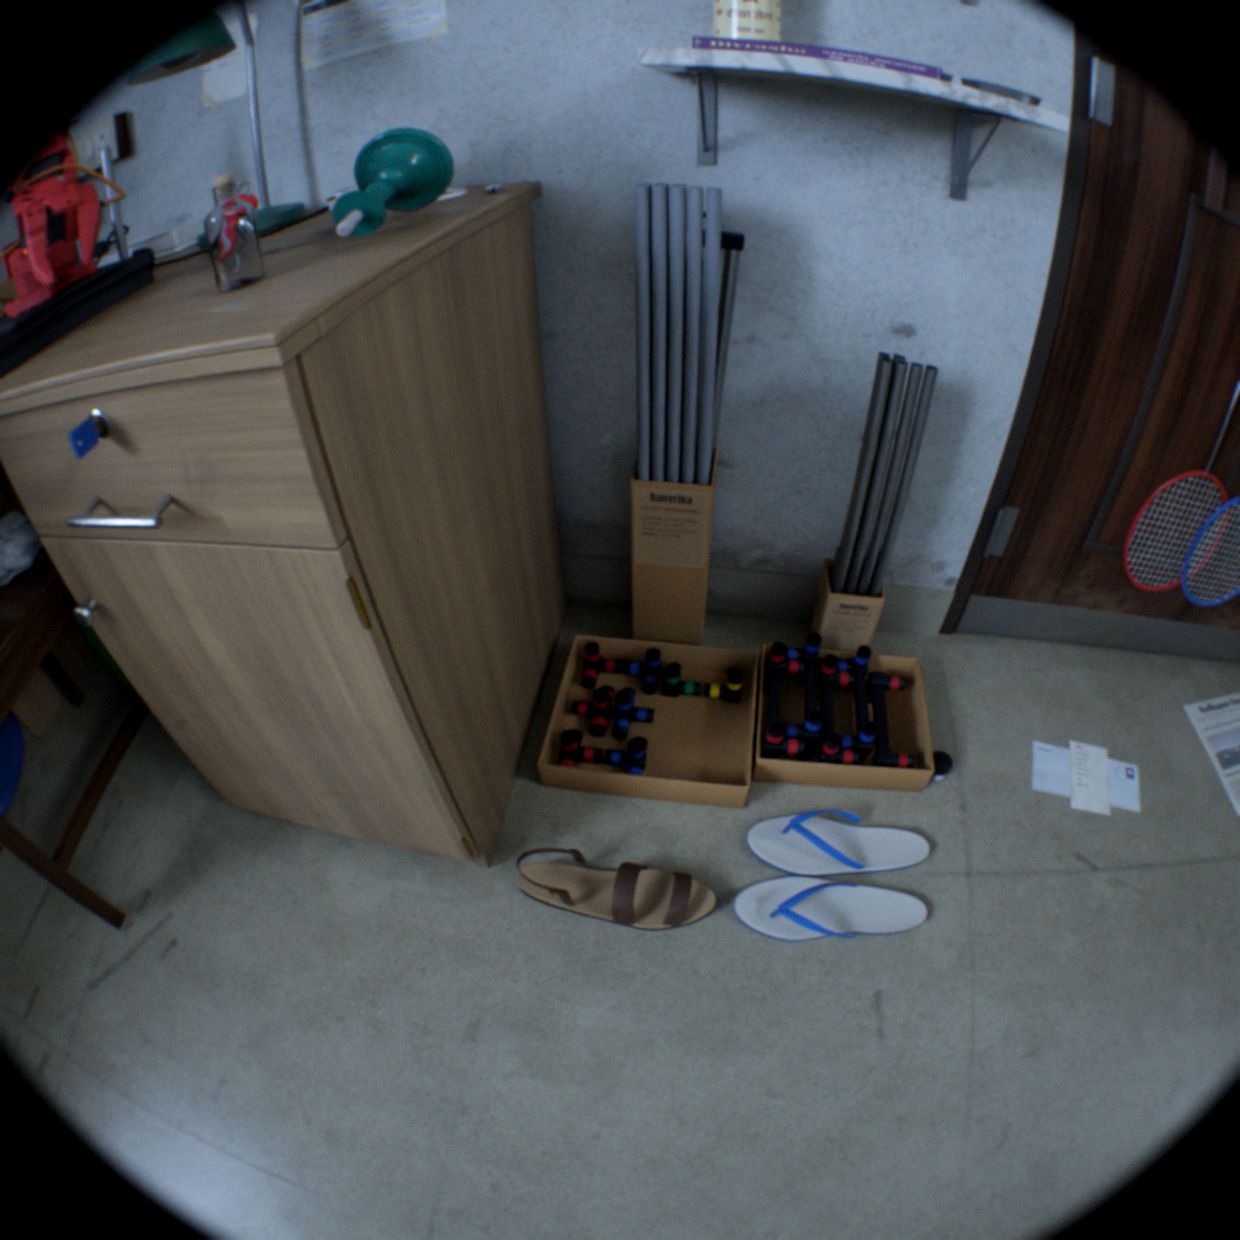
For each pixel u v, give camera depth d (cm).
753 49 42.8
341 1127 59.1
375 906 82.6
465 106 63.4
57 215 29.0
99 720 103.0
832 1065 66.5
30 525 66.0
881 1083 63.9
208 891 81.6
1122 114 46.7
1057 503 93.0
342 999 72.4
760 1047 69.1
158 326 37.6
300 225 62.1
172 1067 60.5
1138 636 108.7
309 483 41.0
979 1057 64.3
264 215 63.5
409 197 55.5
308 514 43.1
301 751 68.4
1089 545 96.5
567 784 95.5
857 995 73.1
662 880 85.0
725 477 101.1
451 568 66.2
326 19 51.5
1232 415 72.4
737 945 79.3
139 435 39.3
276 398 36.4
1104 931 74.1
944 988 72.3
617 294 82.2
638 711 103.0
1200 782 89.7
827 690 101.4
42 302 39.9
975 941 76.6
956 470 92.9
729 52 42.5
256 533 45.1
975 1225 45.9
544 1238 50.2
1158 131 46.2
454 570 67.0
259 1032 67.2
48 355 39.8
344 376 41.4
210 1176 49.3
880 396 76.8
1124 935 72.9
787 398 89.8
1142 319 67.6
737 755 99.9
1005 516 96.7
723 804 93.7
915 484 96.1
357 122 64.8
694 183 69.3
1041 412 82.8
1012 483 92.4
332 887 84.2
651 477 91.8
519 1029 71.2
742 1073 66.7
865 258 72.8
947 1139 56.5
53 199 28.2
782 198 69.0
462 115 64.4
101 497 44.4
